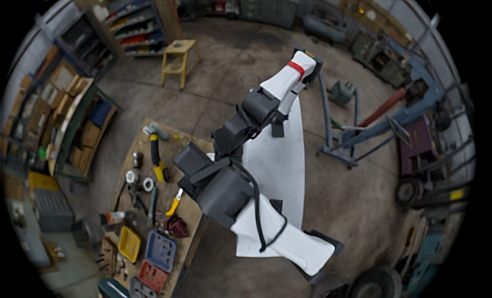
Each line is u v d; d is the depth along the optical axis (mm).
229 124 278
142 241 510
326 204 1344
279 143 691
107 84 2090
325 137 1627
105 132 1672
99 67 1995
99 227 1086
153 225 550
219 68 2016
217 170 222
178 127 1673
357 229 1177
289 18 2232
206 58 2119
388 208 1199
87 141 1245
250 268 1118
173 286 421
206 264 1131
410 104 1128
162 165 589
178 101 1808
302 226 1275
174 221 533
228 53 2159
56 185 1131
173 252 472
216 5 2552
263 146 686
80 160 1167
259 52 2176
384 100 1962
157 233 500
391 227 1054
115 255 434
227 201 164
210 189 174
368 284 526
